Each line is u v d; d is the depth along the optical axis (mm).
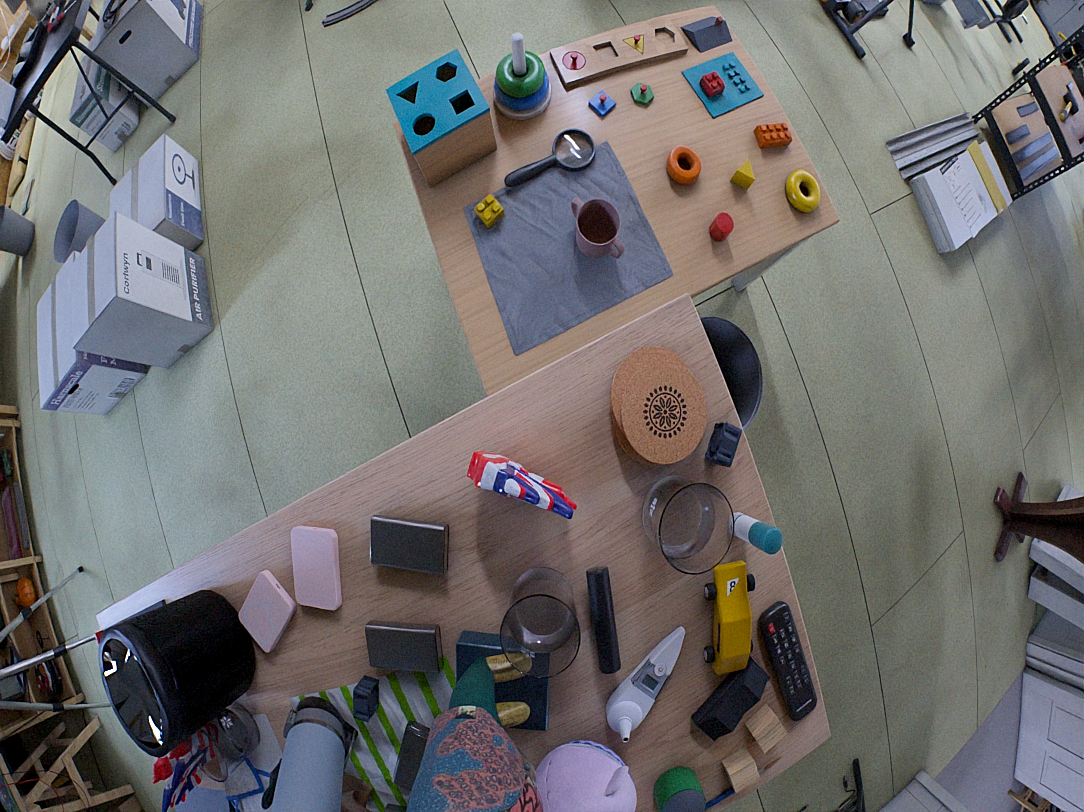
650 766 454
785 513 1206
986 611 1157
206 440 1220
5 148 1434
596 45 781
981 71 1391
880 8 1185
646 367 466
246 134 1318
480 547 479
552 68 788
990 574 1171
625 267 751
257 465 1215
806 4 1377
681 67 790
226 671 393
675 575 476
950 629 1156
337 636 468
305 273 1266
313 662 464
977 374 1242
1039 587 1074
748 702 432
